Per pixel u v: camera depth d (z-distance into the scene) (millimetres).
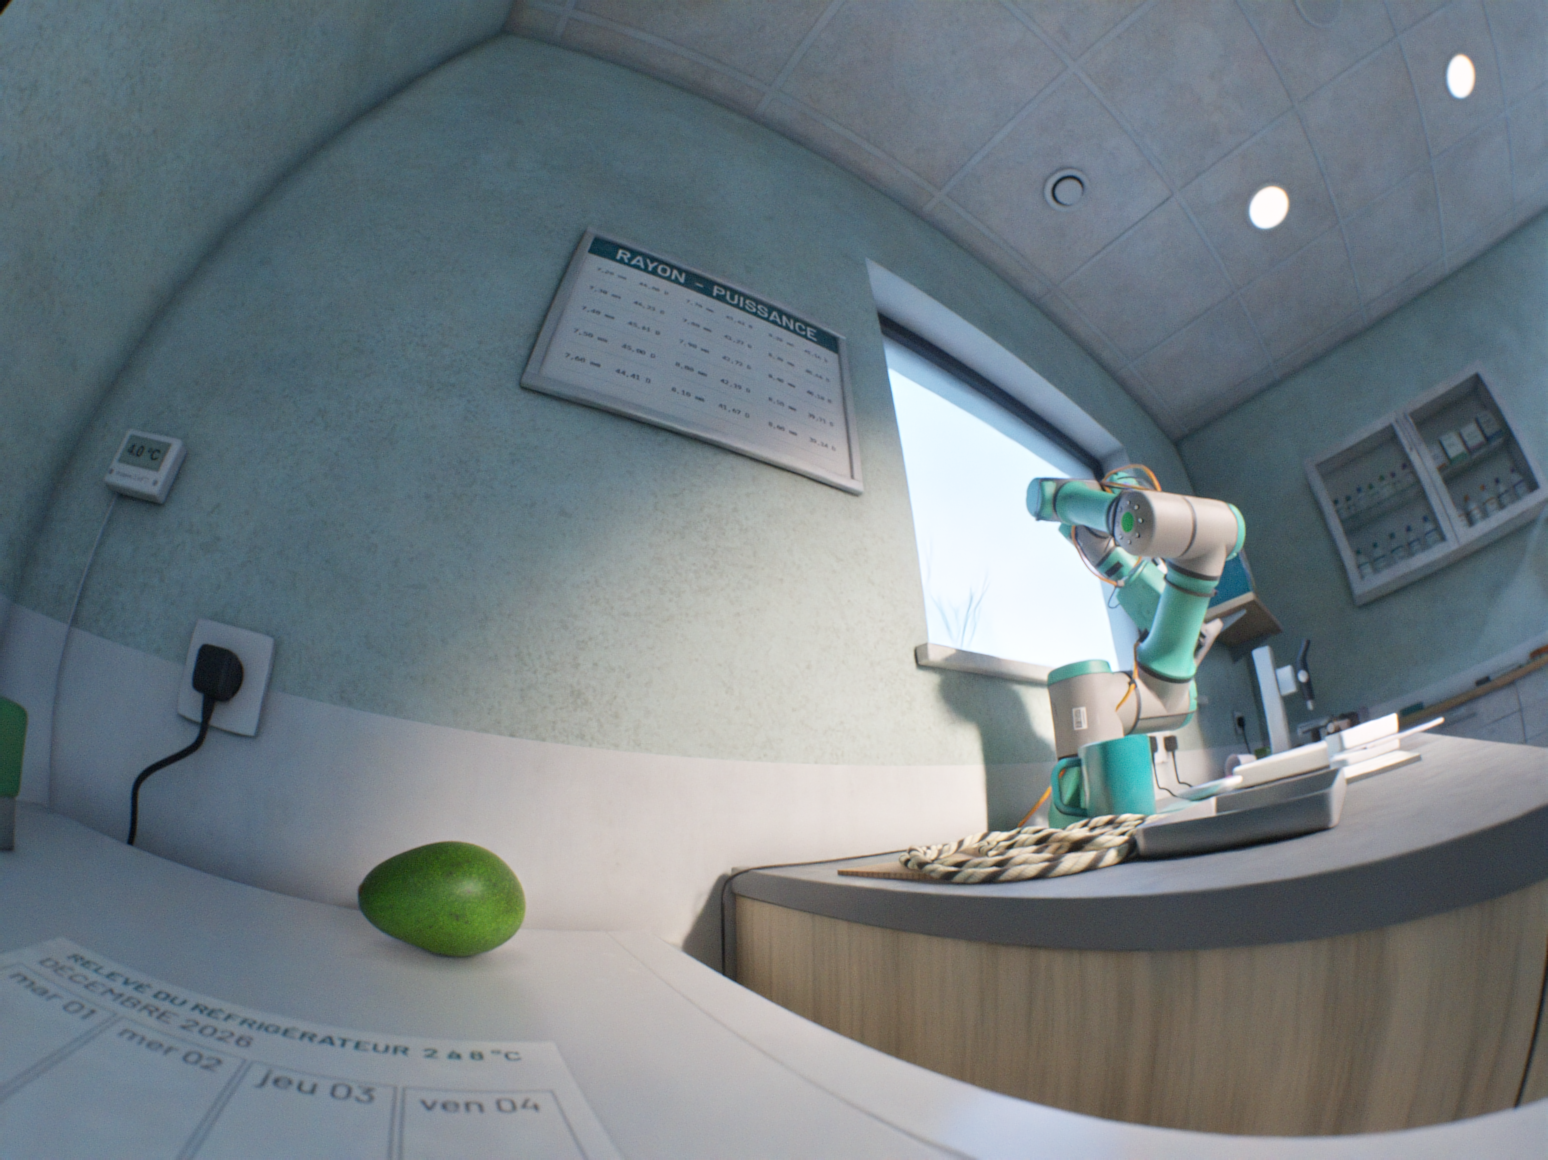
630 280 645
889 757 599
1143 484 1612
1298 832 166
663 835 438
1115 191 1213
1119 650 1327
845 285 950
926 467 1088
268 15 160
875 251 1101
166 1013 54
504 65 710
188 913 129
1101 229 1357
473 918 222
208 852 222
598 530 509
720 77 1005
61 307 123
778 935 370
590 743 435
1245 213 1124
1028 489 742
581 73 829
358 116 480
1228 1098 95
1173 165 1066
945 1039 219
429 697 374
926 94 1035
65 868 77
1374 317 1273
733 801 484
